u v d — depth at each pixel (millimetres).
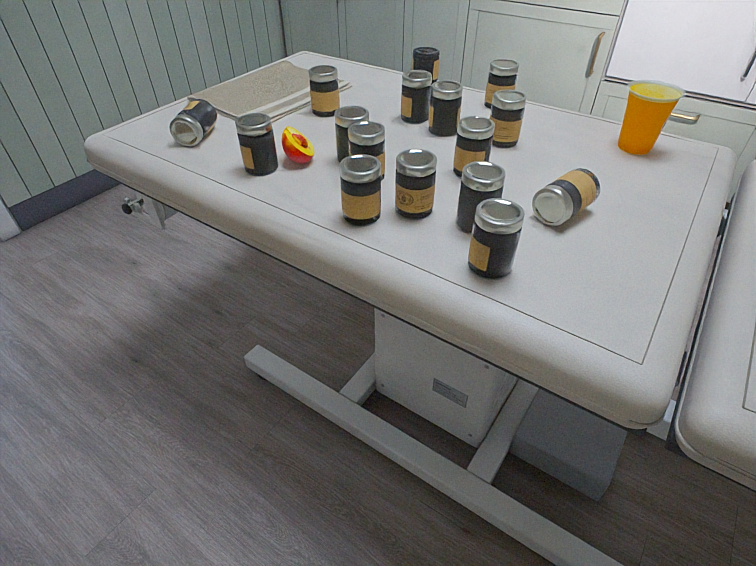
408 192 721
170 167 890
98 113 2026
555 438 1133
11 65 1716
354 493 1156
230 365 1445
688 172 859
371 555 1055
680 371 644
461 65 2188
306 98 1091
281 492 1159
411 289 655
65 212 2061
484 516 1075
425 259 683
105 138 984
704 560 1042
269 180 846
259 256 1829
